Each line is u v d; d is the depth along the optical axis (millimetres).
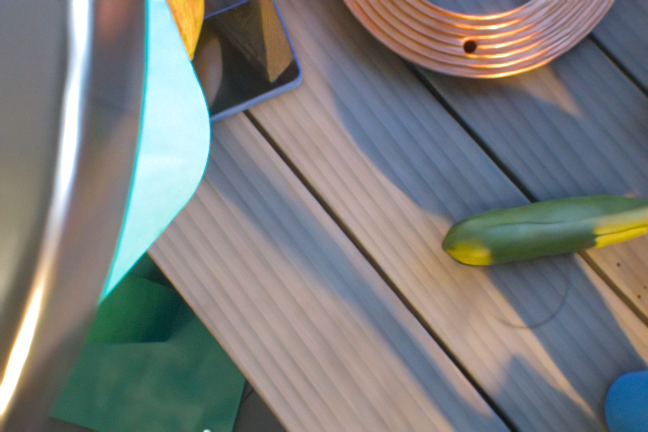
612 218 388
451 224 416
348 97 431
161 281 1237
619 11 452
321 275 405
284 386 390
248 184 415
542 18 425
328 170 420
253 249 407
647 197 425
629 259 416
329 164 421
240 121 424
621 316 409
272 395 389
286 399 389
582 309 409
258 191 414
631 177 428
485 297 408
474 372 398
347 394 391
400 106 431
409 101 432
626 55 445
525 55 421
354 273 406
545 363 401
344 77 434
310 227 411
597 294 411
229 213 411
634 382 369
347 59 436
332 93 431
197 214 410
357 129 427
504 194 422
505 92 436
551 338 404
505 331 404
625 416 364
